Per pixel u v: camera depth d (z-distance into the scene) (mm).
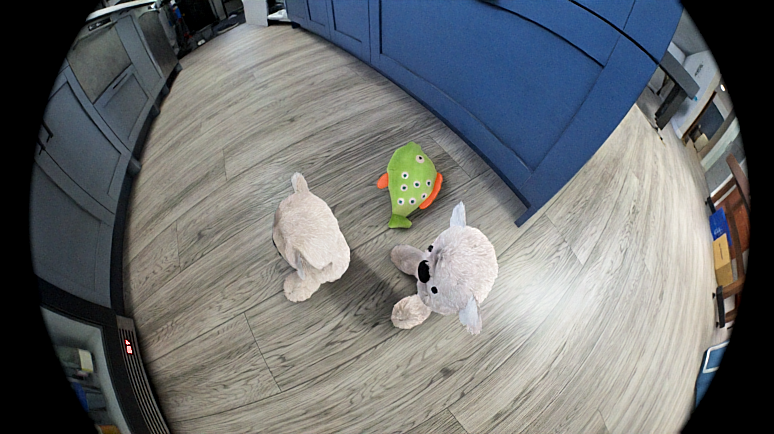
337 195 495
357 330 369
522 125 312
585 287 389
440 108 467
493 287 403
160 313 336
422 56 418
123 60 323
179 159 576
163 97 922
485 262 236
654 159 677
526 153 336
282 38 1079
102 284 219
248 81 790
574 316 360
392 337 364
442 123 611
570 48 162
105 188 316
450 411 294
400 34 424
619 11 65
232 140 596
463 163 542
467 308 238
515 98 294
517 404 287
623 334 313
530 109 281
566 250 434
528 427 255
